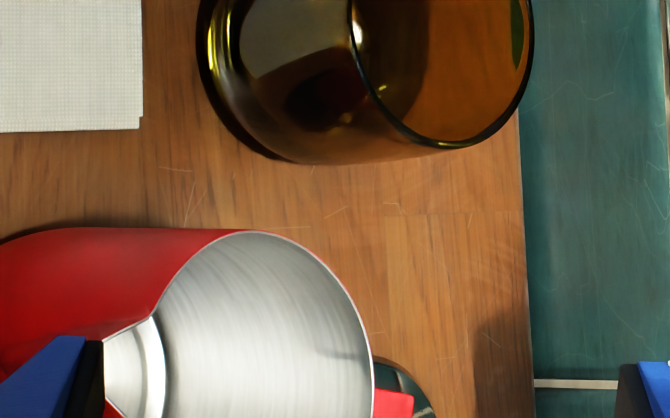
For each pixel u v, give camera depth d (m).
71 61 0.483
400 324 0.587
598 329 0.625
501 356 0.624
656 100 0.603
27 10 0.472
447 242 0.606
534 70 0.642
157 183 0.513
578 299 0.631
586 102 0.625
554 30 0.634
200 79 0.528
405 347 0.588
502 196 0.629
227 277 0.469
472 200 0.617
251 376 0.481
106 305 0.400
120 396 0.496
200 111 0.527
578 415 0.631
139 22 0.502
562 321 0.636
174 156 0.519
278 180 0.550
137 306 0.393
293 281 0.447
